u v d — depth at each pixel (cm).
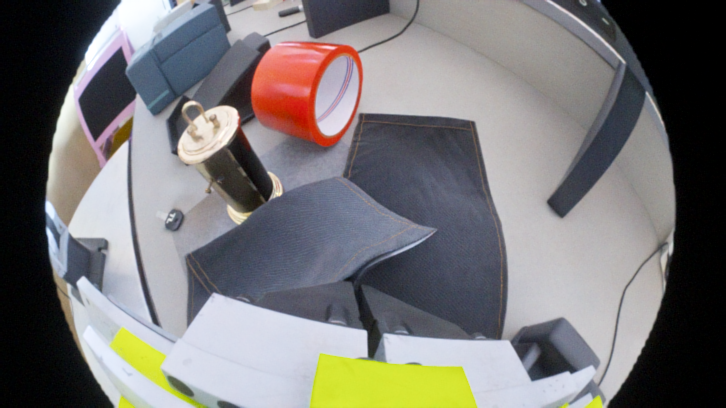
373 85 31.8
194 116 28.4
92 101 68.4
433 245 19.2
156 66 29.7
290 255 17.5
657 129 11.1
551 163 24.2
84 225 28.8
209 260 17.8
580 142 25.3
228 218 24.2
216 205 25.1
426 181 22.4
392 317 8.9
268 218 19.3
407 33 38.6
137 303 21.7
